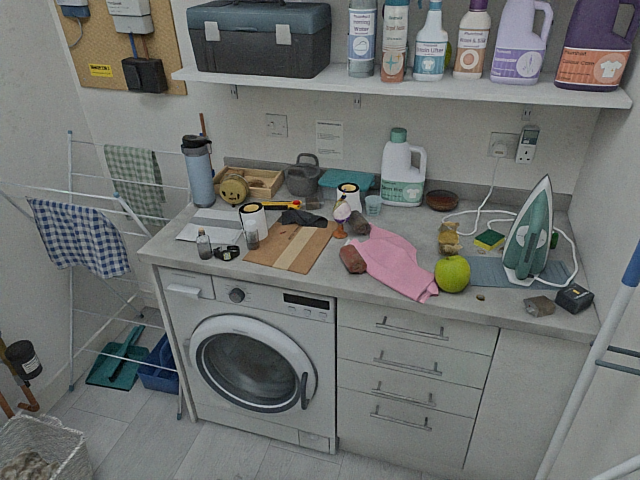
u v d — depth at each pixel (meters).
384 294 1.222
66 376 2.059
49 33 1.747
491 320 1.159
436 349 1.318
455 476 1.692
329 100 1.613
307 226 1.504
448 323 1.253
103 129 1.972
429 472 1.726
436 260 1.345
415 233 1.469
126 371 2.156
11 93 1.635
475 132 1.528
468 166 1.598
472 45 1.266
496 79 1.269
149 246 1.430
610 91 1.180
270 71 1.374
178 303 1.546
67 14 1.677
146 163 1.791
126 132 1.946
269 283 1.315
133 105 1.862
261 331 1.443
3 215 1.671
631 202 1.055
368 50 1.299
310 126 1.687
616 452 0.949
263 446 1.831
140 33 1.611
